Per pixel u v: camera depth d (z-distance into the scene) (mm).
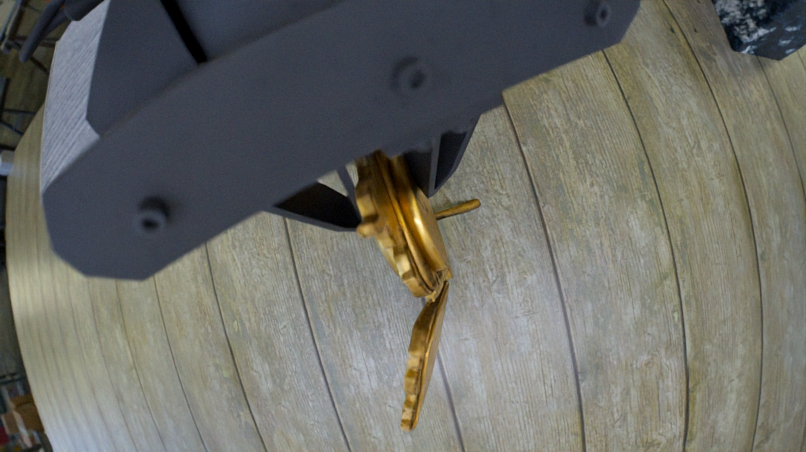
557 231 181
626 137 174
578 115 182
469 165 195
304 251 215
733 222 150
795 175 133
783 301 130
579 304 174
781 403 116
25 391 1827
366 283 204
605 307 170
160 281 248
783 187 137
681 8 164
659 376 155
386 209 85
